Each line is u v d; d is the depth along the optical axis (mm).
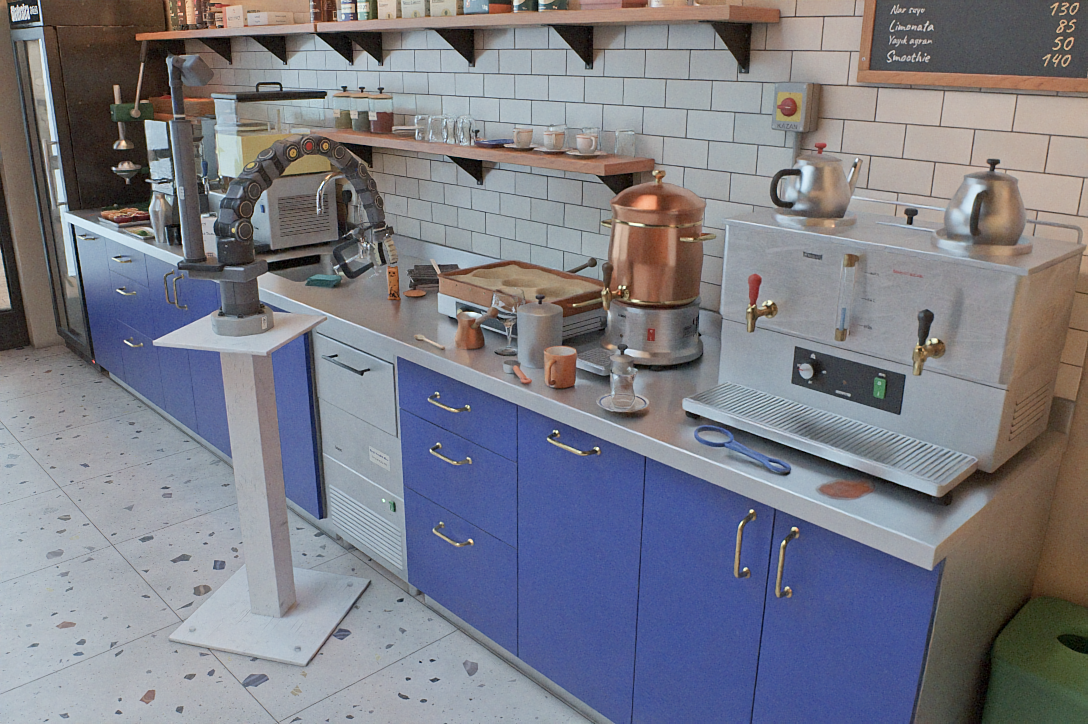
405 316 2621
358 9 3060
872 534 1478
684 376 2146
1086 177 1699
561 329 2199
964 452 1625
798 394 1860
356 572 2967
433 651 2575
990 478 1629
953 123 1857
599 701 2175
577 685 2226
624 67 2462
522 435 2163
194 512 3342
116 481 3577
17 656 2514
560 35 2448
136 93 4501
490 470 2291
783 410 1816
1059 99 1699
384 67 3264
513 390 2086
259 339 2359
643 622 1996
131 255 3894
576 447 2030
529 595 2288
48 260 4902
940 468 1561
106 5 4299
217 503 3412
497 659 2543
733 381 1975
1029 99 1739
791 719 1744
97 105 4386
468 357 2271
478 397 2259
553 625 2242
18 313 5161
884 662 1560
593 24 2366
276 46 3721
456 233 3170
